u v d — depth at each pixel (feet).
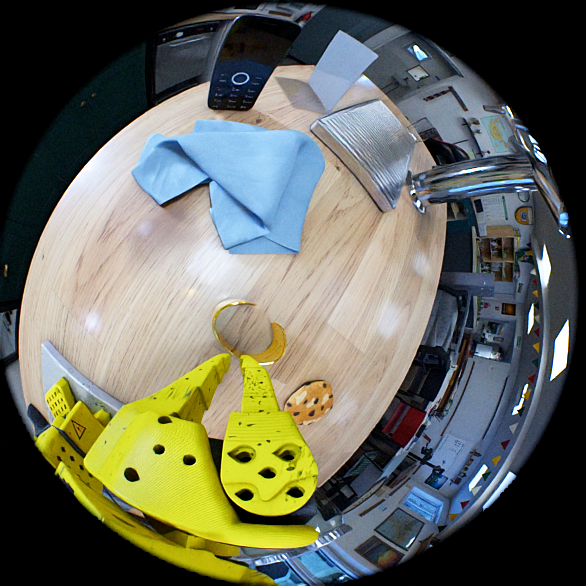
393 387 0.943
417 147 1.116
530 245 3.139
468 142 3.468
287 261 0.556
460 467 4.065
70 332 0.253
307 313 0.600
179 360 0.432
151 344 0.394
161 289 0.404
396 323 0.860
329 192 0.612
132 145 0.285
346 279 0.667
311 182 0.490
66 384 0.185
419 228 0.967
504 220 4.799
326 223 0.612
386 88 5.709
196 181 0.388
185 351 0.439
